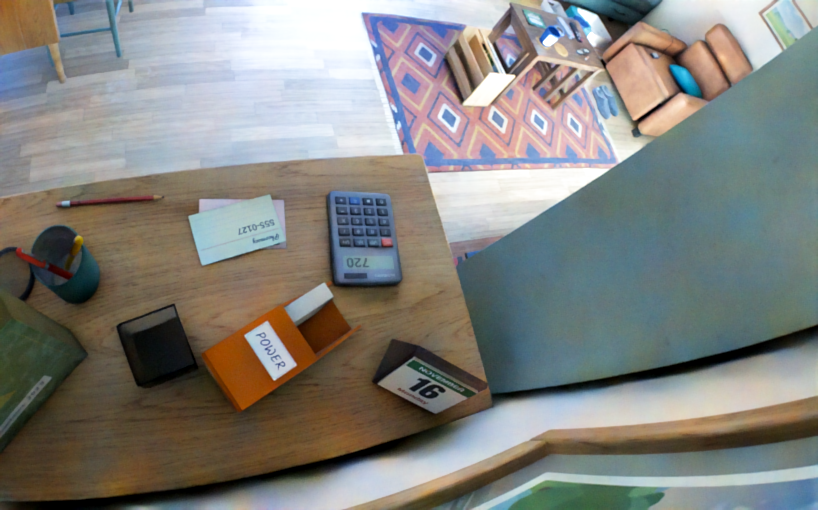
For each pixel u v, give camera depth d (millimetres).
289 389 576
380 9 2534
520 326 767
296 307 499
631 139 3133
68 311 483
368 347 638
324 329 618
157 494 514
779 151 334
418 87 2406
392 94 2317
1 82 1466
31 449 396
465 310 719
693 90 2877
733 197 397
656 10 3622
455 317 708
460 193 2272
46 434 415
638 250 531
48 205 509
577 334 645
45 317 382
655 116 2896
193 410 516
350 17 2415
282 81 2091
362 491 418
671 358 492
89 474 424
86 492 412
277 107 2033
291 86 2101
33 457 393
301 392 581
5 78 1481
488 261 831
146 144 1722
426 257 724
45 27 1195
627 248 547
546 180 2558
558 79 2737
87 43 1727
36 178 1460
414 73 2434
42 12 1121
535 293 724
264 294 606
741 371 361
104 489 426
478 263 860
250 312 590
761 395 267
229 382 430
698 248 448
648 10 3644
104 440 450
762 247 369
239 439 526
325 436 572
